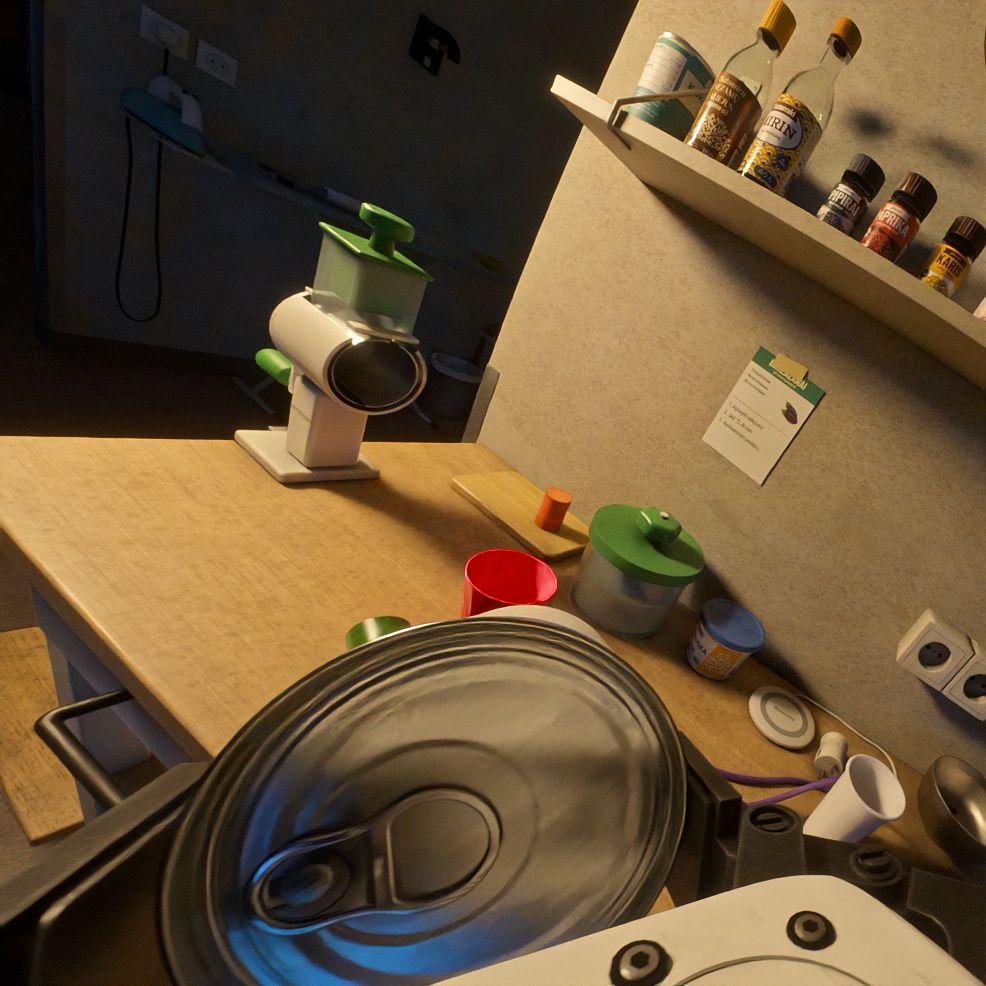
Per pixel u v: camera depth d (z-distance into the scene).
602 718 0.081
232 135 1.154
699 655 0.507
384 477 0.452
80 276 1.061
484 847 0.068
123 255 1.107
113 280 1.117
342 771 0.059
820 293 0.497
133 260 1.129
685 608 0.612
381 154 1.486
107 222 1.050
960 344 0.375
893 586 0.554
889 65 0.427
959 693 0.515
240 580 0.277
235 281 1.351
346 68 1.268
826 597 0.576
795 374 0.522
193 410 1.244
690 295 0.530
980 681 0.524
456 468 0.548
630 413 0.581
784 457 0.549
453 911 0.064
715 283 0.520
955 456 0.505
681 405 0.563
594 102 0.361
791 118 0.373
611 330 0.562
